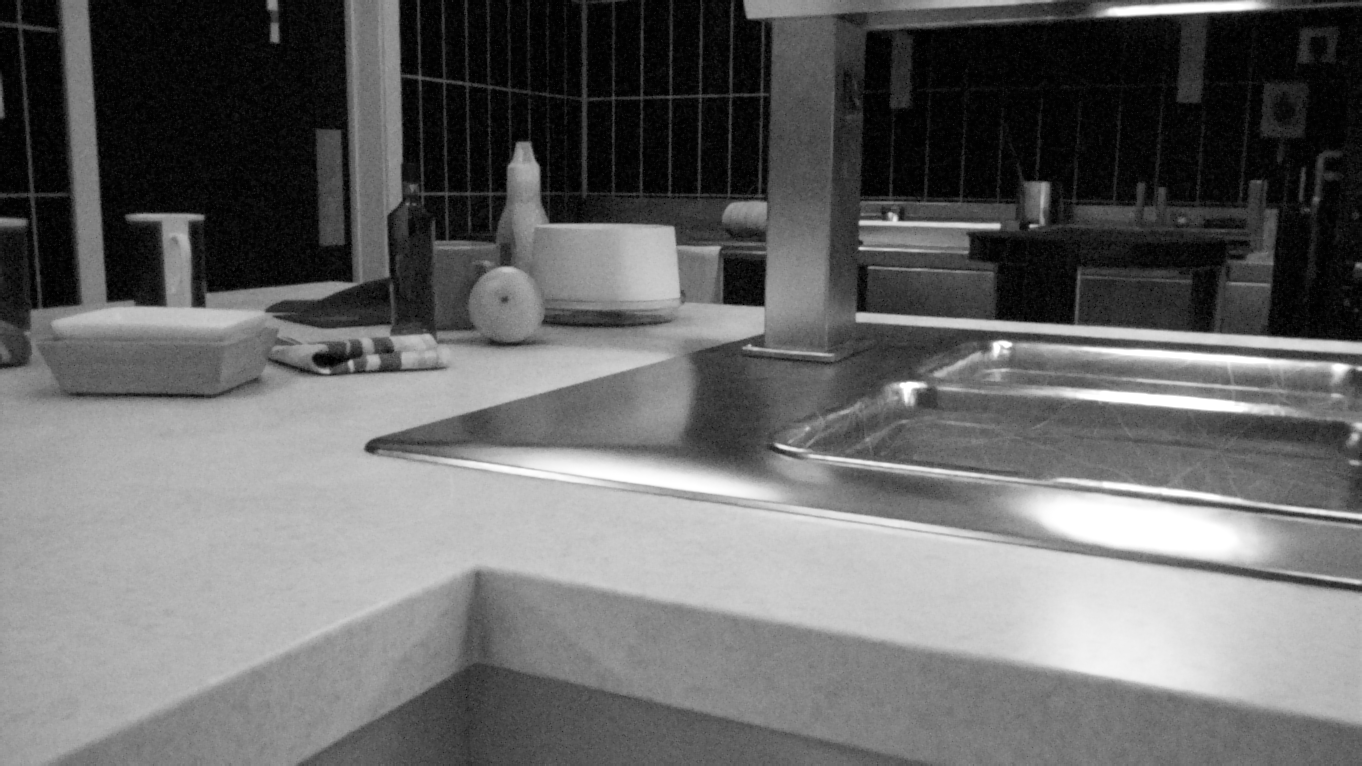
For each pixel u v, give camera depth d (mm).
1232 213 3046
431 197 3231
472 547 460
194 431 667
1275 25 2965
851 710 381
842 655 380
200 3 2626
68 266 2275
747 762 425
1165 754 339
